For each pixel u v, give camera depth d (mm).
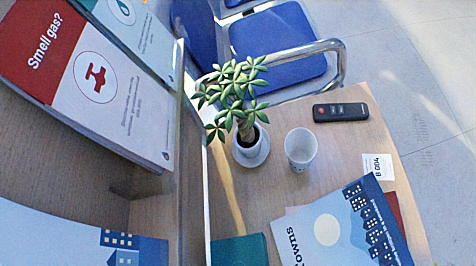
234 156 537
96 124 170
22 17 119
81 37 174
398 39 1197
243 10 1024
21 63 115
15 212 94
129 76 224
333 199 442
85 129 165
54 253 110
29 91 119
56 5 152
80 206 171
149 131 230
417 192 814
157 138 239
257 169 532
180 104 293
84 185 181
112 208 214
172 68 312
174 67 318
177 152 259
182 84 313
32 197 124
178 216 224
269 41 823
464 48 1023
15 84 111
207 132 620
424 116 945
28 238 97
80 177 178
